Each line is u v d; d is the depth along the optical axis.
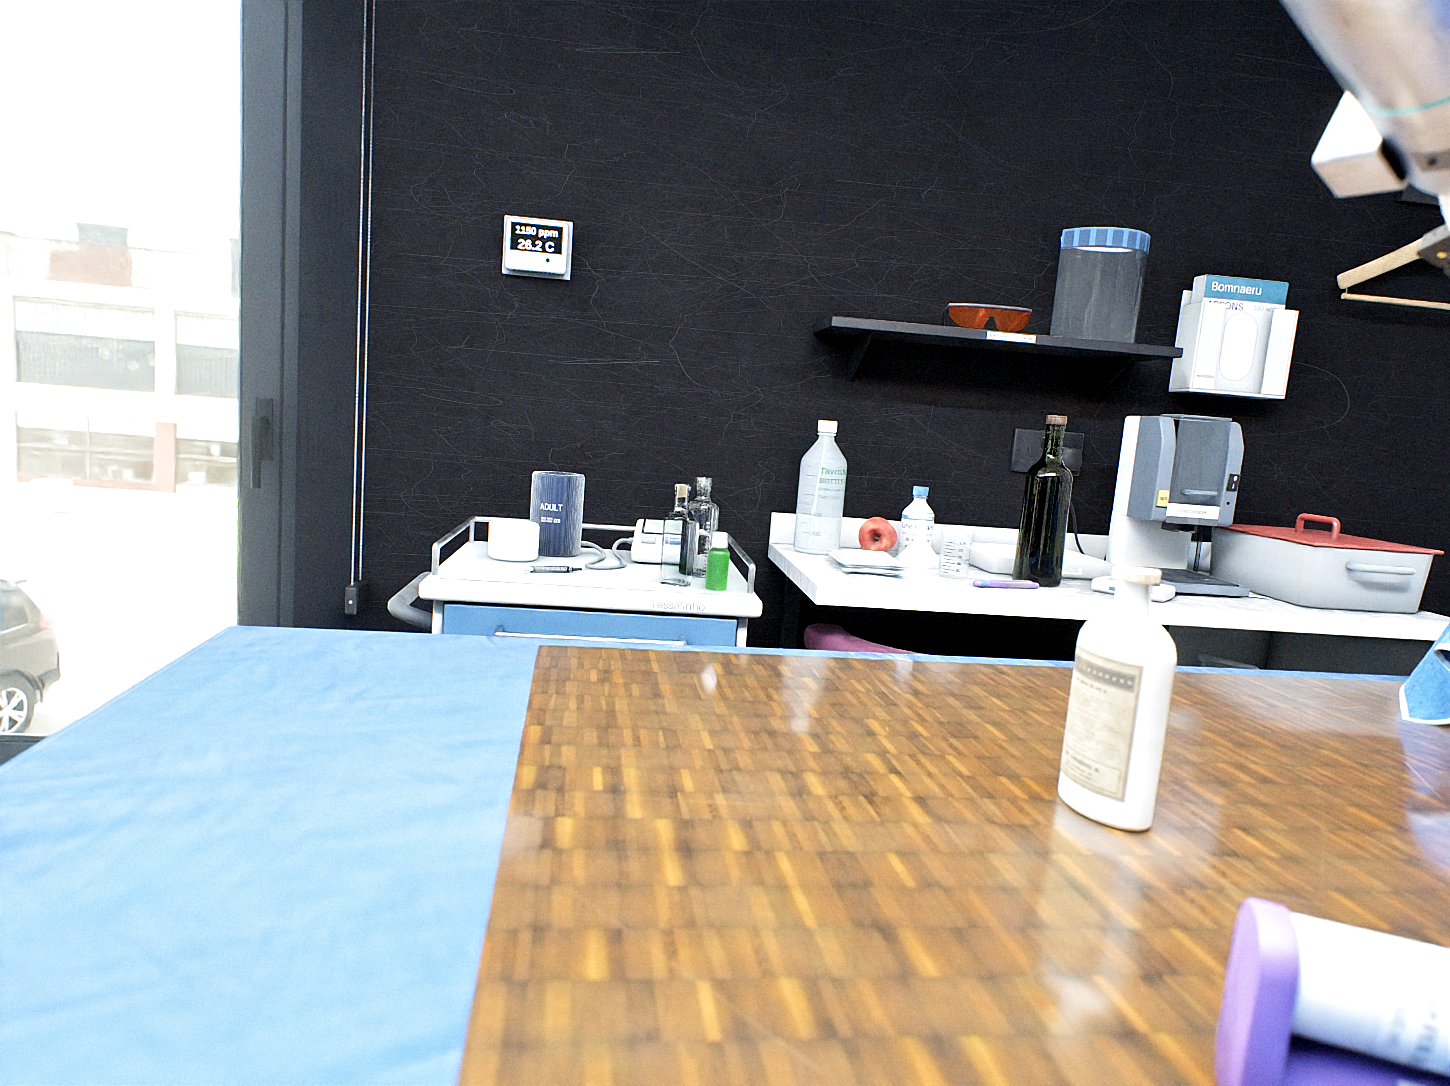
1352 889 0.671
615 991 0.484
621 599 1.385
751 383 1.871
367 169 1.741
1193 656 2.034
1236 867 0.691
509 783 0.741
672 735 0.874
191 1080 0.404
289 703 0.887
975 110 1.842
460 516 1.848
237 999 0.459
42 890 0.541
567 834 0.656
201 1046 0.425
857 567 1.594
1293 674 1.347
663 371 1.850
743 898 0.587
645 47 1.762
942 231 1.868
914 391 1.908
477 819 0.673
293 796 0.688
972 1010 0.492
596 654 1.141
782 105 1.802
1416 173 0.519
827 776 0.803
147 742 0.767
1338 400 2.006
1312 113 1.913
